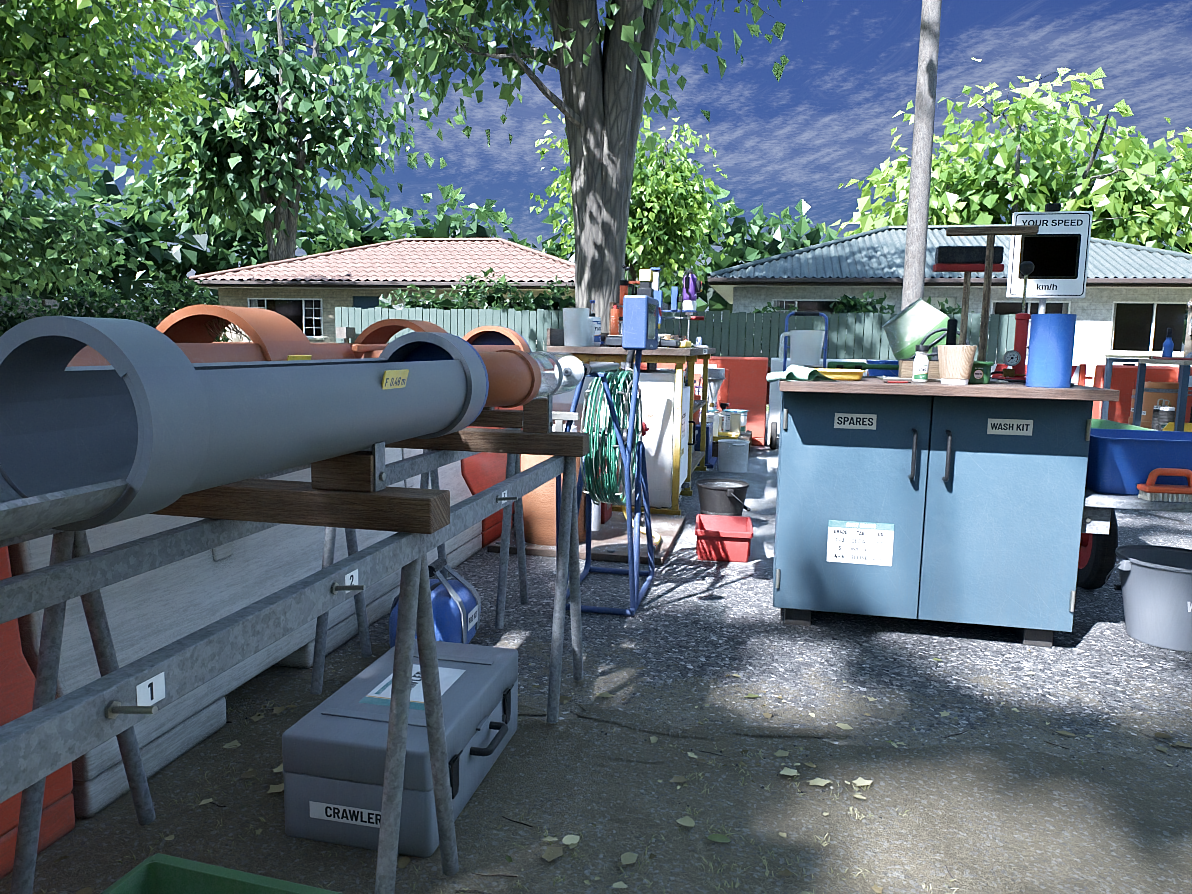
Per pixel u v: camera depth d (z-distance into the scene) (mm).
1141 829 1530
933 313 5525
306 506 1155
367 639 2253
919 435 2441
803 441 2515
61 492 624
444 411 1316
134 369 673
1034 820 1553
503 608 2508
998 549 2429
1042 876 1388
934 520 2459
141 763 1447
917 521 2470
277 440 872
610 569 3157
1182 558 2639
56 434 778
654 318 2537
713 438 6408
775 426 7020
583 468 2887
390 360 1424
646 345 2421
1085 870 1406
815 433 2504
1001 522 2419
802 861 1419
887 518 2487
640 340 2417
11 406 732
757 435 7327
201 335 1480
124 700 630
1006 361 2686
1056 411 2354
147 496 704
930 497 2454
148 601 1737
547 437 1923
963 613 2471
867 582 2522
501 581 2509
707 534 3353
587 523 3089
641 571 3133
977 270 3276
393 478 1736
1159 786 1684
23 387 738
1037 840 1490
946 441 2426
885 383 2334
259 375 842
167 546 1091
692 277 5974
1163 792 1661
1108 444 2435
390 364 1133
